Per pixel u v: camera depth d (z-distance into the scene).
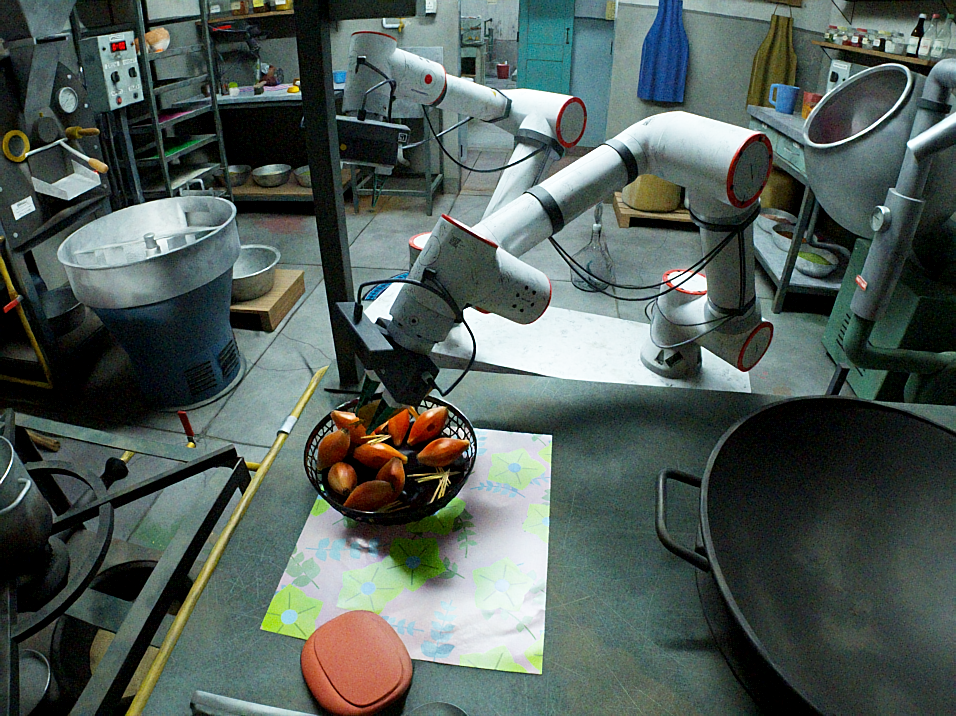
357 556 0.660
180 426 1.738
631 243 3.130
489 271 0.646
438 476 0.772
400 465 0.744
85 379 1.935
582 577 0.642
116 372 1.983
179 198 1.886
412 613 0.596
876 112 1.652
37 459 1.044
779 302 2.431
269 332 2.253
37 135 1.437
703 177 0.755
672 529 0.702
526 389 0.959
